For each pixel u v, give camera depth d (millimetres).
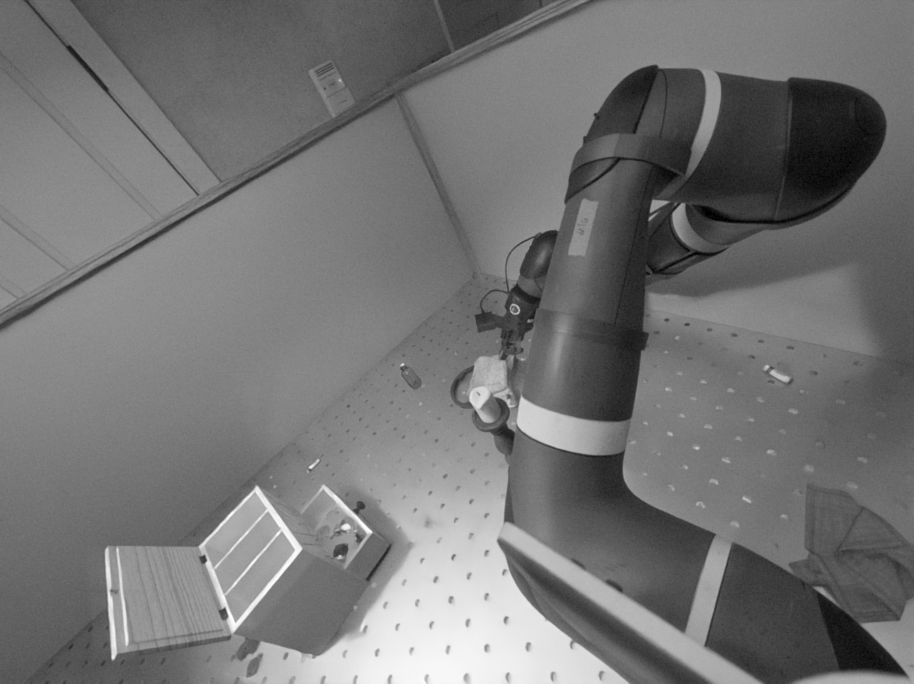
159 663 814
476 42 783
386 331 1309
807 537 536
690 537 282
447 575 702
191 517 1071
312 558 638
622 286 295
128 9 870
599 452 310
